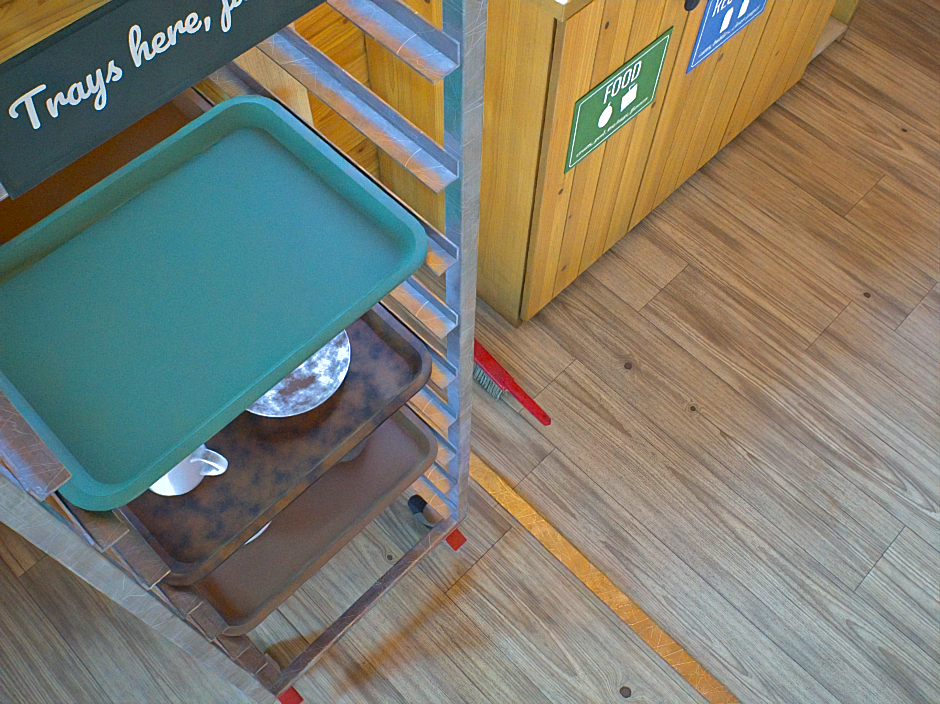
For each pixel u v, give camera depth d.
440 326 1.018
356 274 0.892
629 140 1.696
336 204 0.933
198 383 0.832
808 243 2.116
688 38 1.585
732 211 2.157
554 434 1.872
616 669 1.650
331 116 1.752
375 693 1.624
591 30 1.299
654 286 2.051
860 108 2.323
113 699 1.612
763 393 1.925
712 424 1.889
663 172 1.974
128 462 0.794
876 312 2.027
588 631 1.682
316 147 0.945
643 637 1.675
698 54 1.662
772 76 2.110
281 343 0.854
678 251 2.099
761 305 2.031
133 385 0.830
